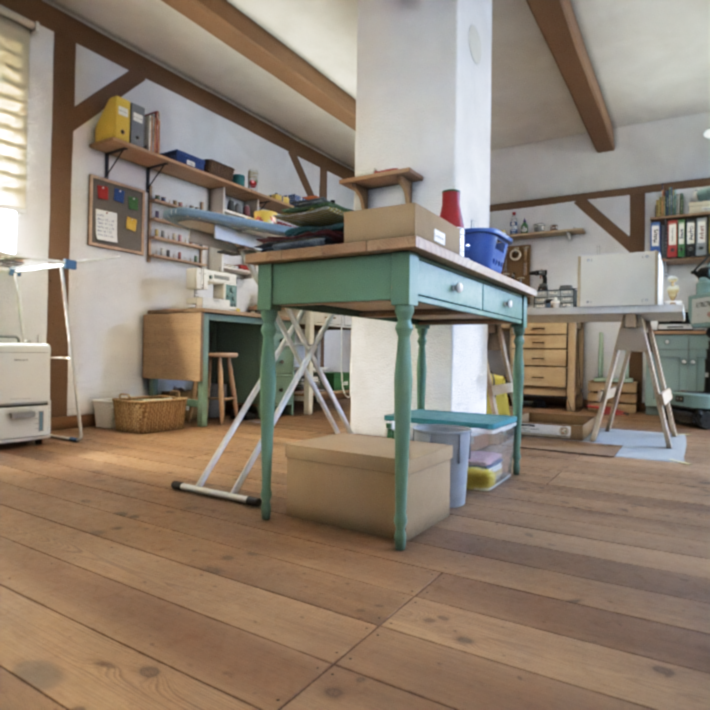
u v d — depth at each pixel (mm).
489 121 2889
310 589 1093
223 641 887
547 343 4997
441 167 2526
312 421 3830
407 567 1217
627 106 4328
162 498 1748
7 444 2664
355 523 1463
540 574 1186
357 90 2770
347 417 4111
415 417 2087
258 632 919
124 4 3152
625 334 2989
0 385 2500
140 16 3267
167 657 836
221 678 785
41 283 3113
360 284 1377
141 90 3655
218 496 1754
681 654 865
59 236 3196
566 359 4945
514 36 3414
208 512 1606
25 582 1092
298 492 1568
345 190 5820
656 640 909
